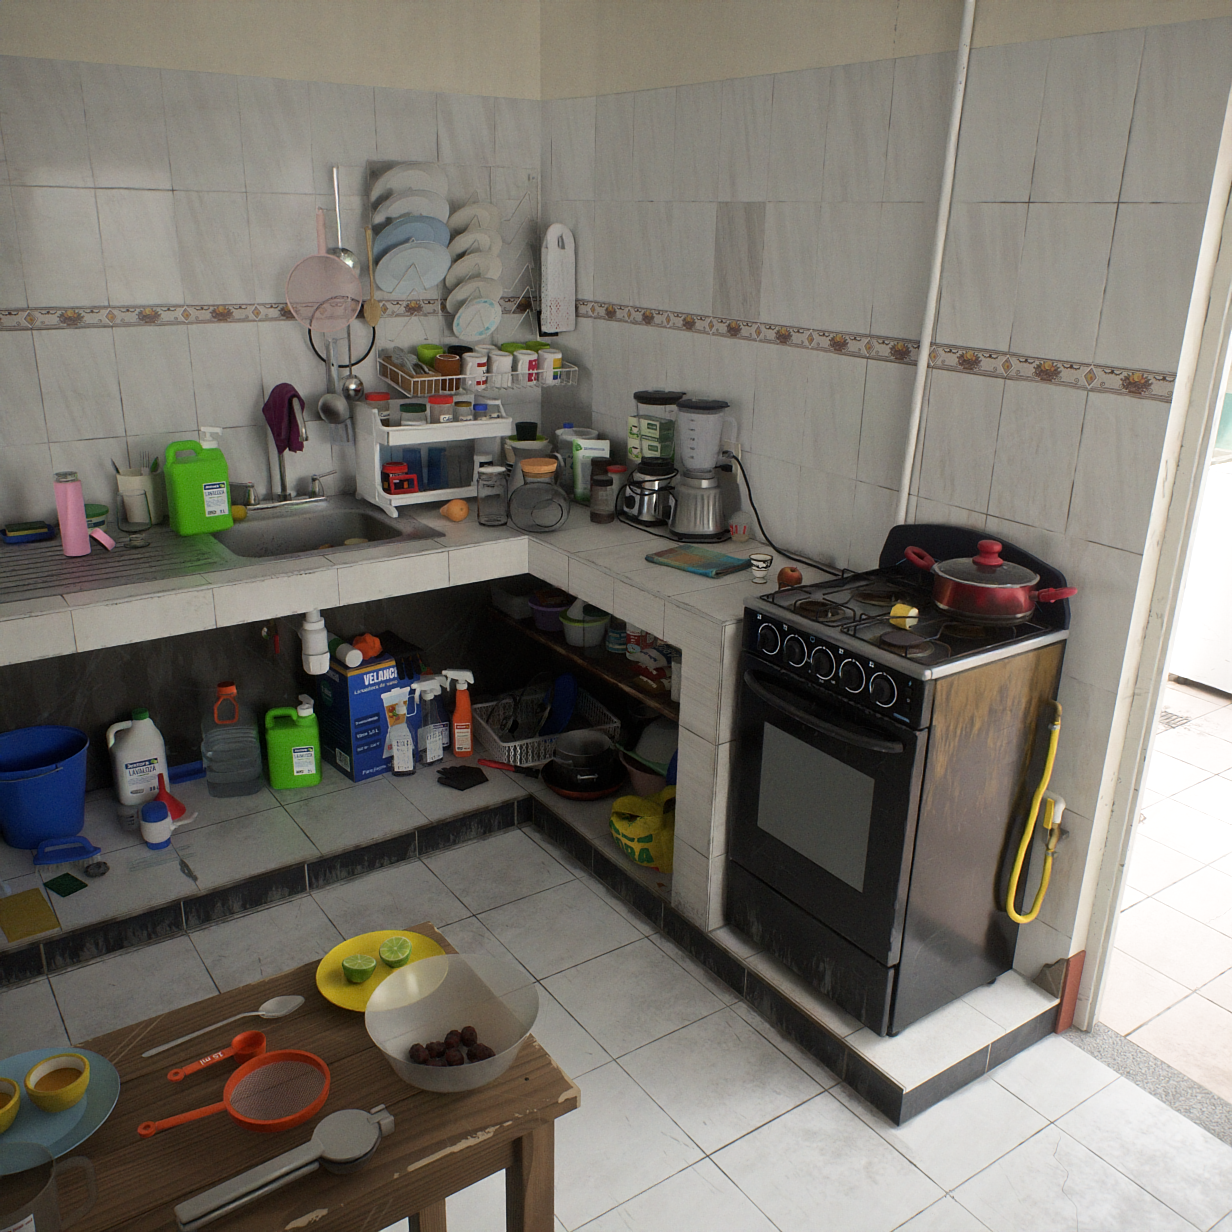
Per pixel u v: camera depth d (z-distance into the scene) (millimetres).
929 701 2155
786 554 3034
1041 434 2383
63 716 3323
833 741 2363
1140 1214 2155
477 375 3478
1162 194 2085
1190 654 4578
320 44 3187
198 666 3512
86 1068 1253
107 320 3083
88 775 3416
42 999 2676
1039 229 2303
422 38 3343
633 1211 2139
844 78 2645
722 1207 2151
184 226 3124
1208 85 1985
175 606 2682
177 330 3192
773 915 2642
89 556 2915
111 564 2843
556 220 3681
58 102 2873
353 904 3067
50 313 3000
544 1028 2615
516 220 3684
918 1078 2348
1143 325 2159
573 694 3765
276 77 3147
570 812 3366
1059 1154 2290
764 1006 2664
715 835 2729
